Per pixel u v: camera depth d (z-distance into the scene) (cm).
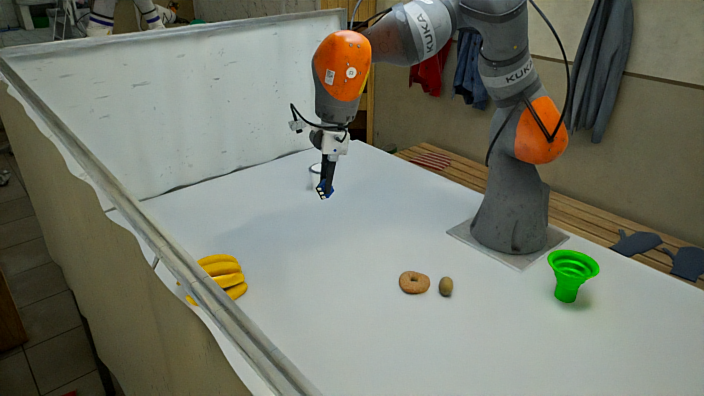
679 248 212.9
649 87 213.0
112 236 58.2
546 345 119.0
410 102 324.0
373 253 153.2
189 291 47.4
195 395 51.1
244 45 190.0
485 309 130.4
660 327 124.3
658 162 219.4
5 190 360.1
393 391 107.3
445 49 286.0
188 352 47.8
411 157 300.2
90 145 165.9
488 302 132.8
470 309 130.4
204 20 469.8
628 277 142.2
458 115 296.9
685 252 209.8
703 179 208.0
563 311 129.6
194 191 190.1
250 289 138.0
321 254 152.8
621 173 233.3
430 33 111.6
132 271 58.3
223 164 201.5
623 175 232.9
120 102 168.0
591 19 207.0
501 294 135.7
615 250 211.1
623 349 117.8
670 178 217.6
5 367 213.7
